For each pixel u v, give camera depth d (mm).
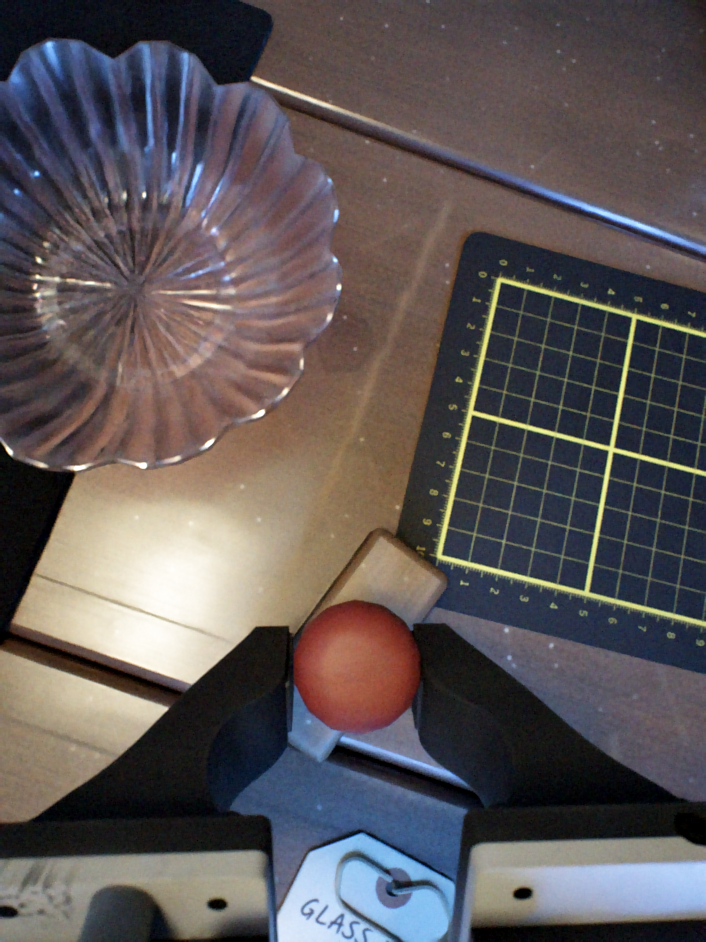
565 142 249
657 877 96
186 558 211
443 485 219
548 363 230
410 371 228
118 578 209
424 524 216
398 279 234
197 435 218
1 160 225
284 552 214
